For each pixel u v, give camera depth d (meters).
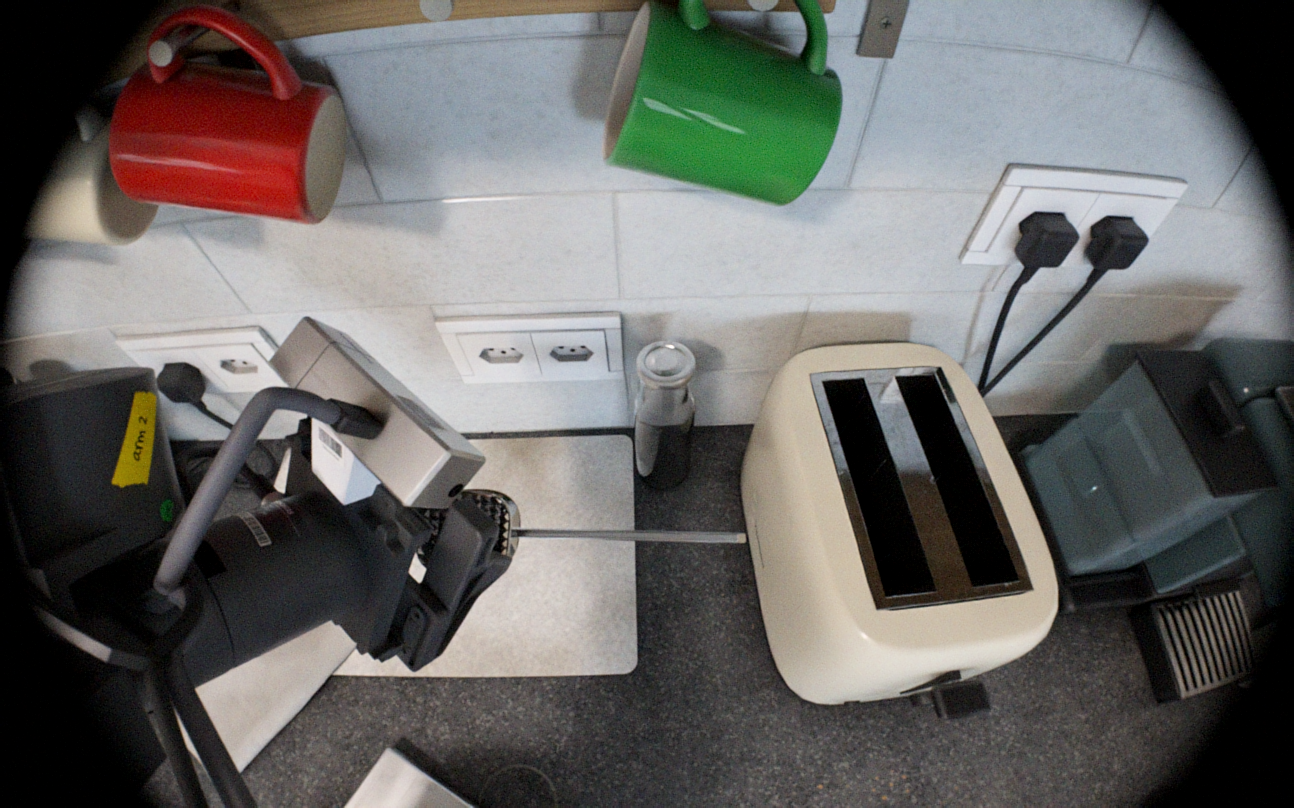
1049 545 0.506
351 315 0.449
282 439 0.611
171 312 0.430
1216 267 0.426
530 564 0.529
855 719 0.456
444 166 0.339
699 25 0.225
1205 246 0.406
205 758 0.117
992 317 0.481
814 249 0.410
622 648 0.487
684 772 0.434
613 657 0.483
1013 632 0.317
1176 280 0.441
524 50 0.282
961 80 0.300
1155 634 0.457
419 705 0.461
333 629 0.483
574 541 0.542
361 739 0.443
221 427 0.586
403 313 0.450
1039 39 0.276
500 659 0.481
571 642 0.489
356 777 0.426
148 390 0.157
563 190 0.359
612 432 0.617
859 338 0.501
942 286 0.447
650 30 0.219
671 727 0.454
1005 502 0.365
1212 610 0.456
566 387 0.549
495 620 0.500
